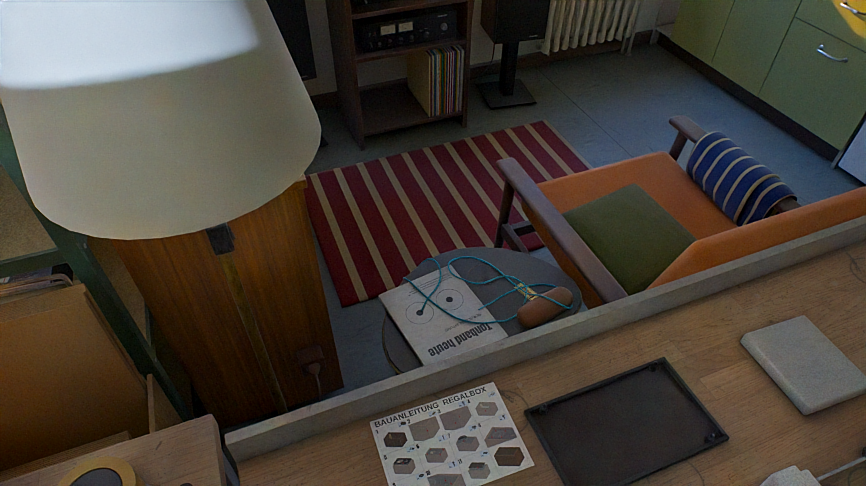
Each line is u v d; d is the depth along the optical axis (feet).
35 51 1.764
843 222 3.990
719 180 5.741
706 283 3.354
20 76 1.838
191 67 1.898
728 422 2.886
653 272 4.948
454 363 2.896
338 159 8.794
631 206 5.357
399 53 8.108
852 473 2.703
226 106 2.026
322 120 9.560
